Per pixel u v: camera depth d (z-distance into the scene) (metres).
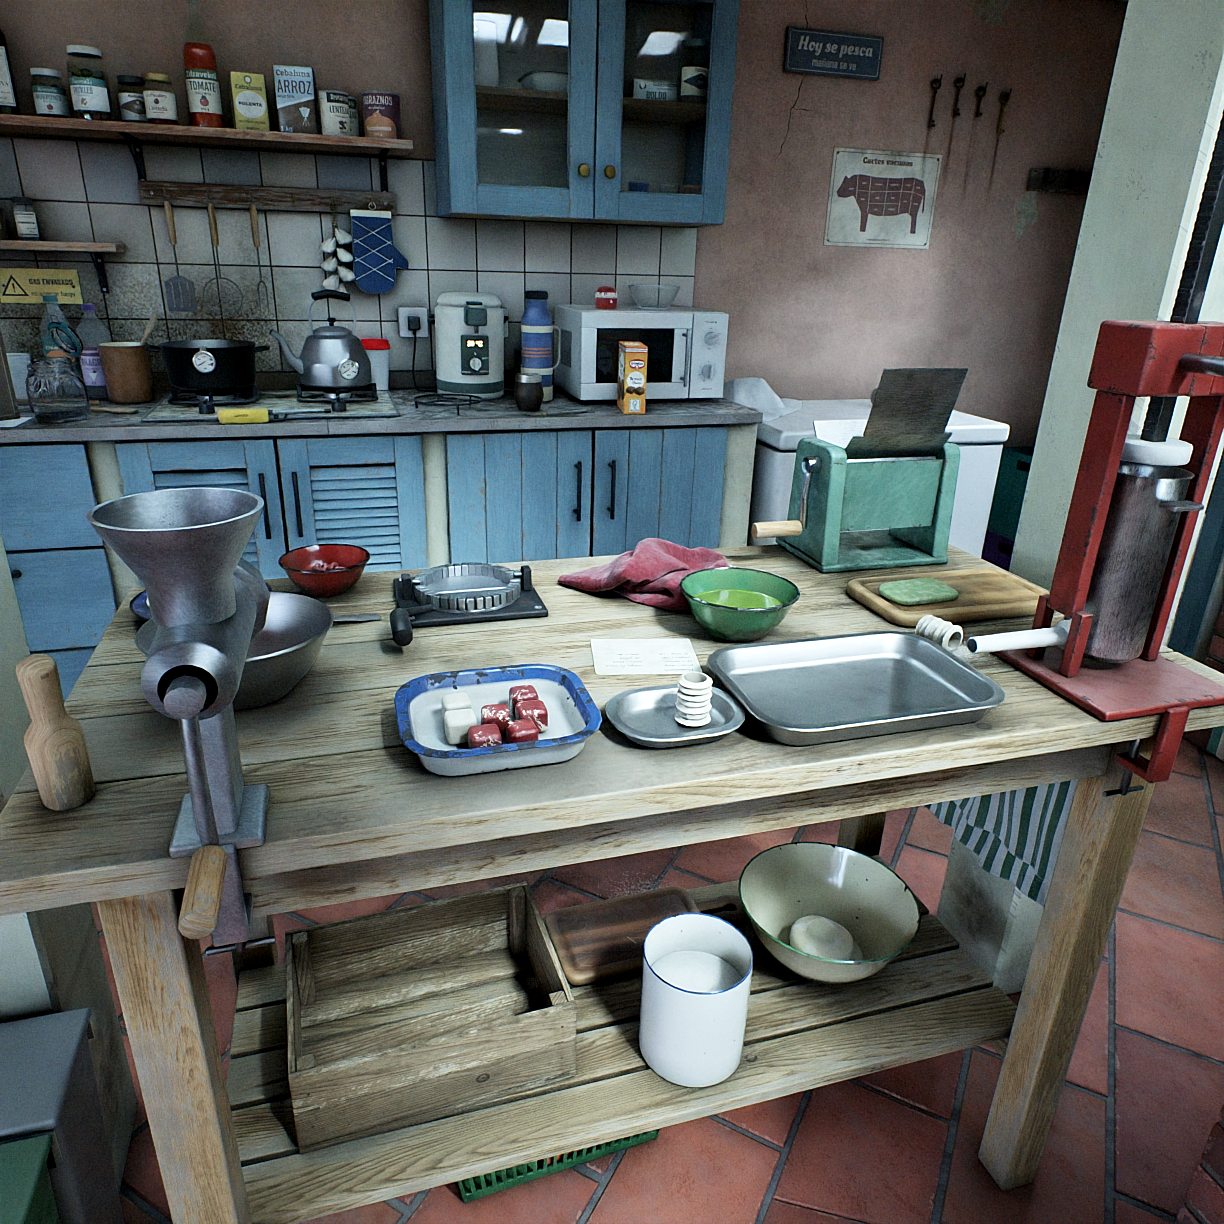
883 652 1.071
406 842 0.746
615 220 2.504
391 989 1.325
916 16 2.825
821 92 2.827
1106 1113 1.472
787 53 2.743
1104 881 1.126
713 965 1.270
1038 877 1.391
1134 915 1.926
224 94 2.379
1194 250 0.886
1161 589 1.030
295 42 2.382
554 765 0.829
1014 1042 1.283
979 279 3.234
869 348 3.208
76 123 2.144
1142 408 1.267
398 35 2.443
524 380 2.396
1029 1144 1.309
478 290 2.741
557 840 0.879
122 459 2.102
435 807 0.761
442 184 2.460
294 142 2.295
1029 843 1.370
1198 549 2.522
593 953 1.395
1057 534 1.430
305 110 2.337
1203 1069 1.555
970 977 1.395
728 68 2.422
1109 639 1.004
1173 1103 1.490
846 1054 1.253
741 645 1.025
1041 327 3.385
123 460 2.103
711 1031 1.158
